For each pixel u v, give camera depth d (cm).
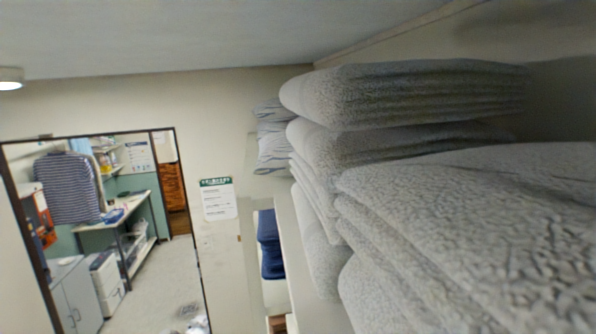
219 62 143.2
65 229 316.1
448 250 9.8
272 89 188.5
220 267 211.0
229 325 223.2
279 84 188.6
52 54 84.5
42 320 191.1
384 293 17.5
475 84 29.8
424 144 31.1
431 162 17.3
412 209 12.4
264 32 74.0
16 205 186.3
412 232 11.5
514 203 10.7
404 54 77.0
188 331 252.1
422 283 10.9
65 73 143.3
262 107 136.1
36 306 187.6
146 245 425.6
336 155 29.1
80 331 262.8
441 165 16.2
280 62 168.9
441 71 28.8
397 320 15.6
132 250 378.2
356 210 17.2
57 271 256.2
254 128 192.3
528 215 9.9
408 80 27.3
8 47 69.9
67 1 40.8
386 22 72.4
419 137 30.5
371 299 18.0
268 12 54.6
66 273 254.2
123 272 361.7
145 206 447.8
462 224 10.4
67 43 70.2
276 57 138.7
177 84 178.4
